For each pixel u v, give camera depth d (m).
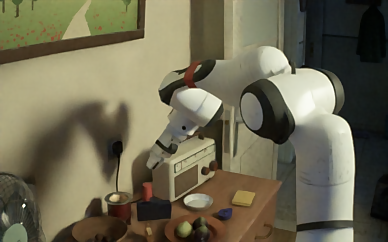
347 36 4.558
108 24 1.229
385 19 4.277
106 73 1.278
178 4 1.618
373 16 4.255
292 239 2.562
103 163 1.321
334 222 0.665
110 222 1.199
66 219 1.184
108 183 1.357
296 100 0.684
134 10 1.333
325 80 0.731
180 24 1.653
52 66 1.065
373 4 4.286
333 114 0.748
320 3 4.477
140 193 1.488
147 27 1.446
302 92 0.694
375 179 3.394
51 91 1.075
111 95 1.316
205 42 1.880
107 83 1.289
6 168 0.960
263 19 2.001
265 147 2.255
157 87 1.561
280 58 0.779
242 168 1.902
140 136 1.499
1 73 0.914
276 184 1.549
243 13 1.714
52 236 1.133
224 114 1.682
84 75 1.187
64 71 1.110
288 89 0.689
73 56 1.134
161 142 1.188
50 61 1.056
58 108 1.108
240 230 1.235
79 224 1.159
